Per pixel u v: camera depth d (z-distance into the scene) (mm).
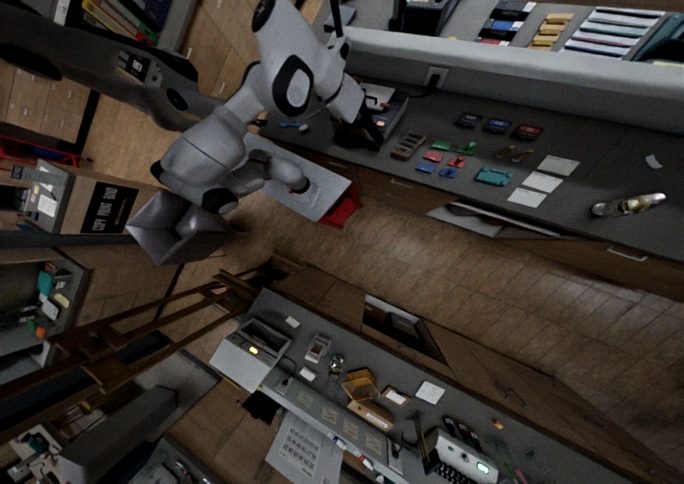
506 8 664
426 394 843
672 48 561
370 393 858
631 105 565
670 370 1269
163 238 1627
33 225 1693
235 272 2201
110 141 2643
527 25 674
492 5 697
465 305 1576
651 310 1275
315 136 913
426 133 783
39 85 2223
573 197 670
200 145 330
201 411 1610
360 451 811
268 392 922
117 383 629
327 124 893
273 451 752
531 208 705
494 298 1518
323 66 339
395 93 704
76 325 1722
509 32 670
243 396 1849
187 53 1314
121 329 2170
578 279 1368
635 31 591
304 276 1490
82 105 2554
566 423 892
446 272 1599
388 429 856
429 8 652
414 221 1642
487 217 1351
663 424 1296
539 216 700
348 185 933
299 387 986
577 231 686
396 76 774
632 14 587
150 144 2438
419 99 782
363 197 1747
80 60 473
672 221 608
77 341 706
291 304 1009
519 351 1494
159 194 1475
